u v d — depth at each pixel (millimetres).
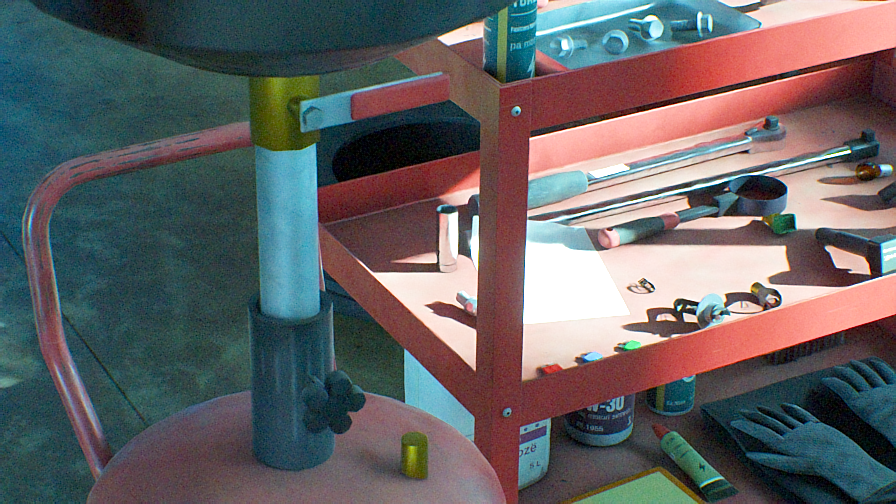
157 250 3377
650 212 2531
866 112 2796
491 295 2022
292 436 1577
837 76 2807
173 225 3454
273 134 1461
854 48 2115
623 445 2681
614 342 2260
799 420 2675
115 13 1262
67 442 2883
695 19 2190
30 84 3952
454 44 2130
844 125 2759
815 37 2082
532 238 2459
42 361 3071
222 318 3187
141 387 3011
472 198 2494
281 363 1546
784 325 2243
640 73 1990
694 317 2309
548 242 2459
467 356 2231
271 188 1488
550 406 2123
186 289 3265
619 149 2672
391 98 1461
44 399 2980
